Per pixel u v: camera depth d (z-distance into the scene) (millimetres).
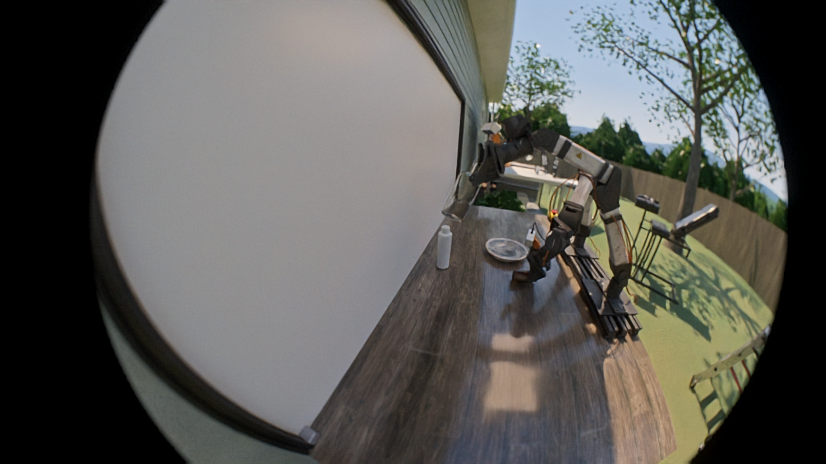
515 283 668
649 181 5620
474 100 2523
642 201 1420
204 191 87
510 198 1989
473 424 237
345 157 286
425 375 346
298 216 212
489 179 524
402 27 325
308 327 231
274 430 90
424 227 818
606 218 431
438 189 968
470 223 1183
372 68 285
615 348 338
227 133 98
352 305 355
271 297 171
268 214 166
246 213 137
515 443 185
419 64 473
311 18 125
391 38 304
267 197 162
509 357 388
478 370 360
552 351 387
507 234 1063
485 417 250
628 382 224
